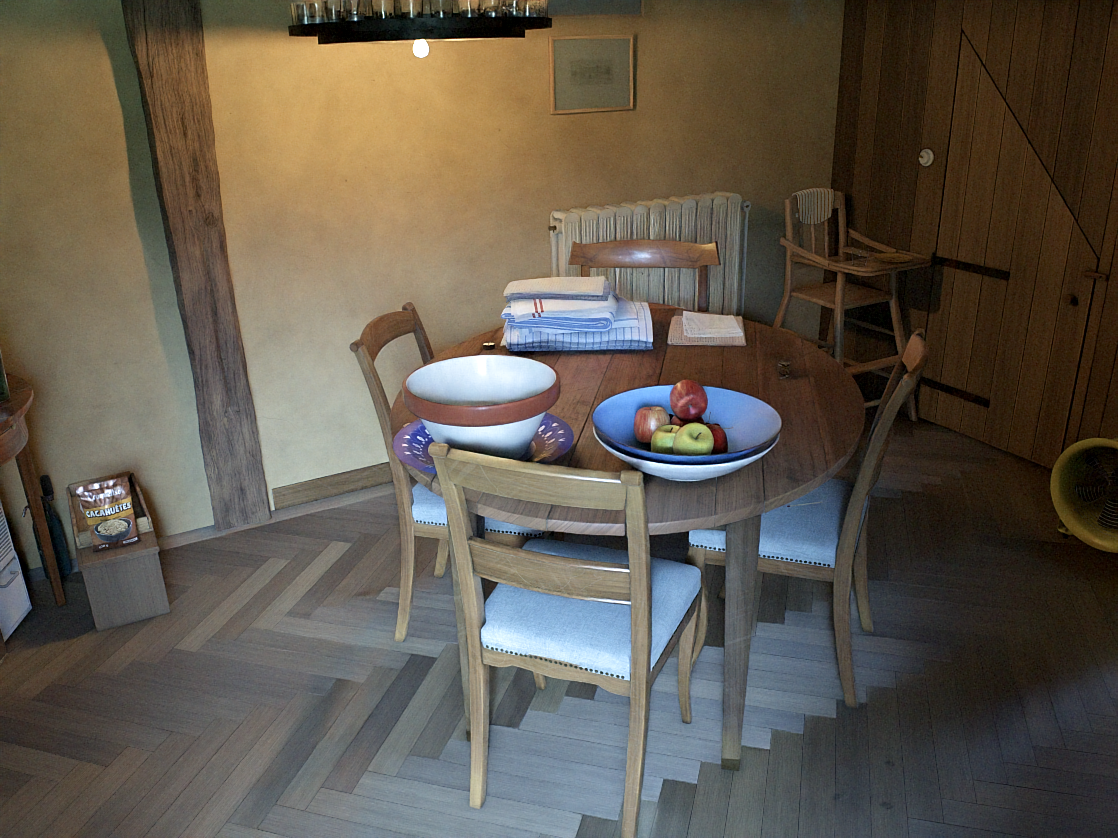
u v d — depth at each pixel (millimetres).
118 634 2761
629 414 2060
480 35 2308
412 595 2643
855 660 2559
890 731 2288
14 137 2709
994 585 2885
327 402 3468
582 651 1894
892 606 2797
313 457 3511
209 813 2094
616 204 3733
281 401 3379
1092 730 2260
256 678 2554
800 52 4011
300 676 2559
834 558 2241
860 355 4394
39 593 2983
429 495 2535
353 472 3599
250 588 2989
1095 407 3402
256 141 3050
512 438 1929
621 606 2009
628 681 1878
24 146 2729
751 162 4072
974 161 3640
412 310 2704
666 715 2373
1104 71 3117
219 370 3170
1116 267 3226
